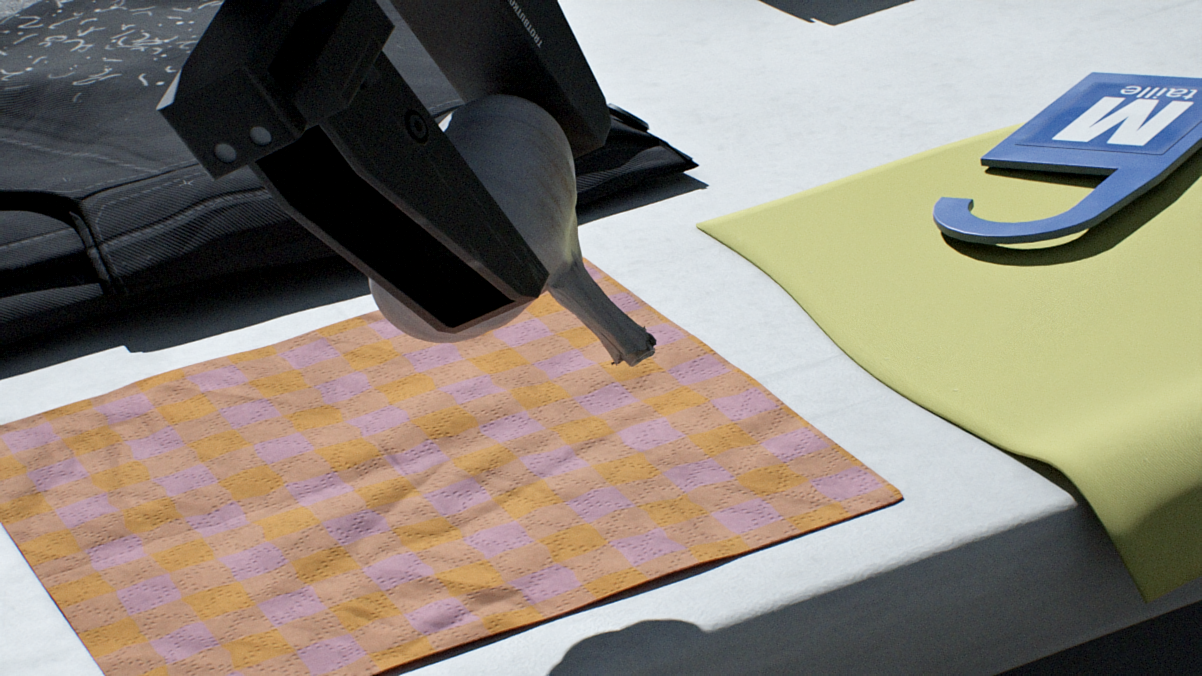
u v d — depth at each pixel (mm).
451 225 703
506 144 743
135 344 946
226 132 668
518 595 772
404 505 823
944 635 776
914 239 942
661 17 1161
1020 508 783
